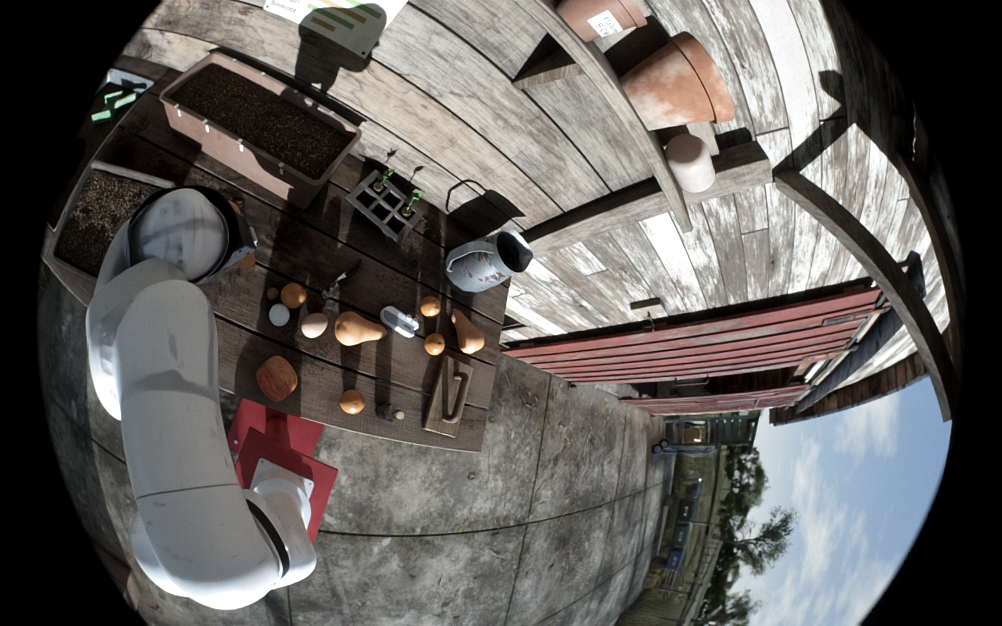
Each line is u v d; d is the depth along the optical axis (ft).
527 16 0.883
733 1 0.413
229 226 0.562
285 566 0.346
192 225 0.360
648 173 1.708
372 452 4.244
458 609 4.431
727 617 51.800
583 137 1.583
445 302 2.437
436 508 4.822
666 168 1.127
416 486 4.656
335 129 1.477
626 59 1.001
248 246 0.745
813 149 0.940
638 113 0.979
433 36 1.026
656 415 14.435
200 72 0.589
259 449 1.299
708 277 2.842
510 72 1.235
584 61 0.731
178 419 0.232
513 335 5.958
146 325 0.221
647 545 12.881
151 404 0.191
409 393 2.074
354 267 1.903
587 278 3.490
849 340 2.638
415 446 4.826
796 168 1.180
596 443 9.227
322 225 1.744
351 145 1.493
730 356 4.415
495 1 0.812
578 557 7.774
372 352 1.920
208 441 0.279
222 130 0.843
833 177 0.987
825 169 0.992
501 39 1.036
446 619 4.145
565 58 0.900
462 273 2.297
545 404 7.549
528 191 2.151
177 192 0.310
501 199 2.287
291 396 1.465
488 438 6.031
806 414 7.870
